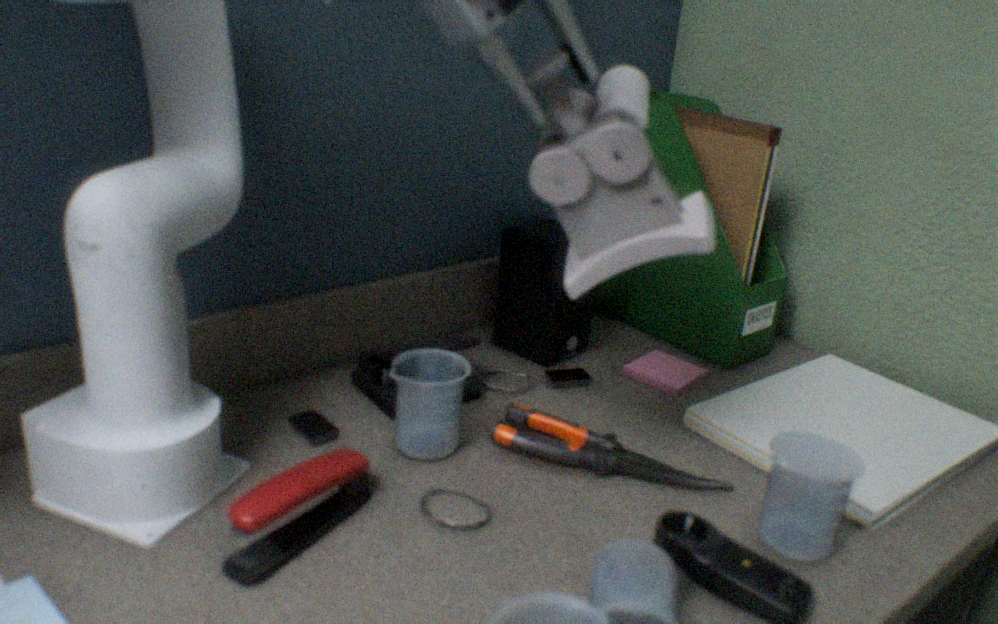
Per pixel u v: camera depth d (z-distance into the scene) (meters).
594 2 1.059
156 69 0.678
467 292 1.057
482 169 1.030
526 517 0.712
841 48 1.005
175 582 0.607
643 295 1.106
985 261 0.923
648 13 1.131
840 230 1.049
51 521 0.661
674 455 0.825
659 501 0.749
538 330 0.978
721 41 1.132
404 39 0.895
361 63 0.871
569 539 0.688
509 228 0.978
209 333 0.839
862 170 1.013
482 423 0.856
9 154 0.687
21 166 0.696
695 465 0.810
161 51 0.668
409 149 0.948
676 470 0.779
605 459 0.772
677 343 1.075
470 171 1.019
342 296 0.931
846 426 0.865
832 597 0.645
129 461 0.635
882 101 0.979
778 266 1.043
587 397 0.927
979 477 0.828
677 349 1.069
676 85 1.202
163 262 0.617
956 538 0.729
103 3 0.695
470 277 1.051
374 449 0.795
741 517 0.735
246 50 0.787
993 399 0.944
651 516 0.726
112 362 0.627
